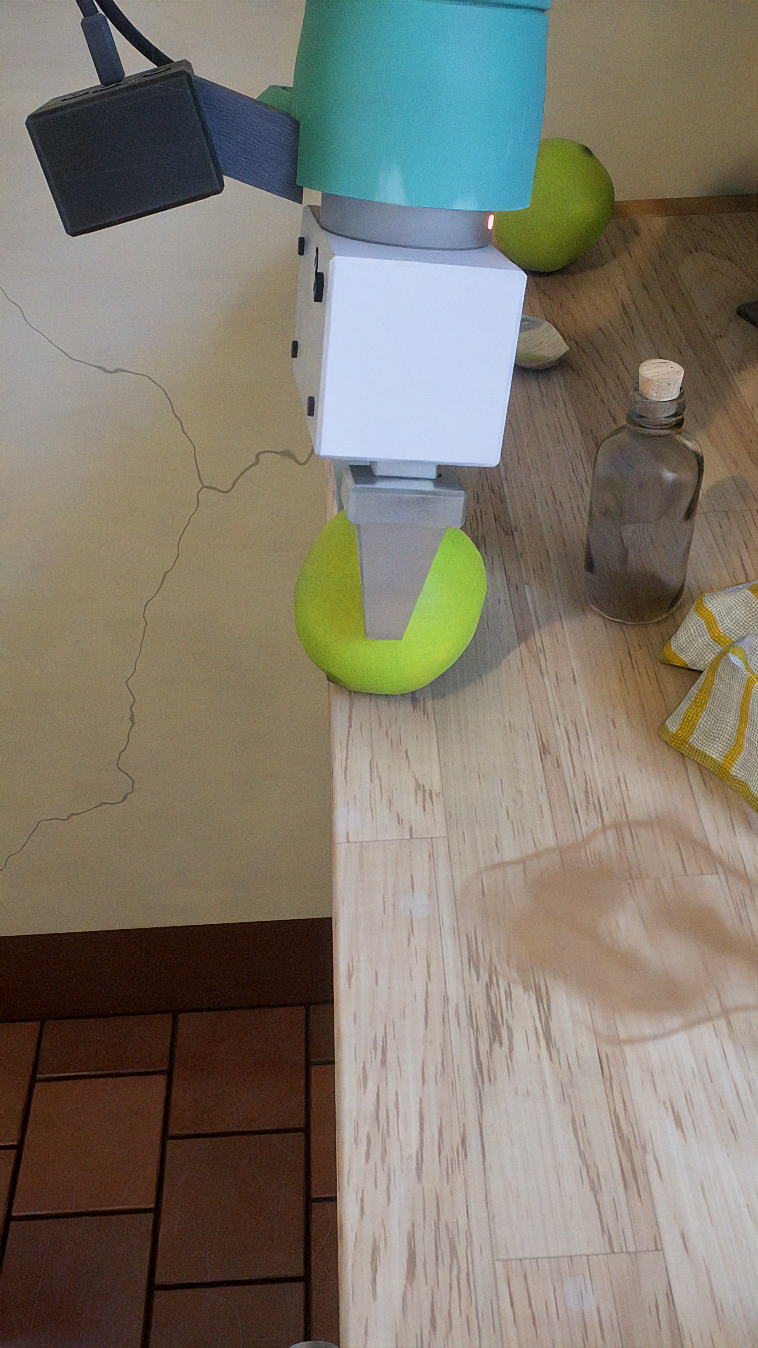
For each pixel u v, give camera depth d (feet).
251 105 1.135
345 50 1.084
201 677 3.445
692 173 2.546
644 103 2.447
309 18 1.120
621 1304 0.957
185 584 3.218
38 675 3.412
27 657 3.365
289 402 2.866
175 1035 4.537
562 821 1.322
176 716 3.544
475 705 1.459
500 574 1.644
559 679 1.487
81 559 3.147
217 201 2.540
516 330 1.150
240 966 4.410
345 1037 1.138
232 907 4.172
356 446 1.182
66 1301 3.828
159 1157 4.165
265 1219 3.994
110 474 2.978
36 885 4.042
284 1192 4.058
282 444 2.943
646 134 2.488
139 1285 3.856
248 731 3.600
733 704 1.335
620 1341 0.937
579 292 2.257
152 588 3.222
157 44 2.332
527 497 1.775
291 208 2.557
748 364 2.038
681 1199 1.016
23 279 2.634
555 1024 1.140
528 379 2.027
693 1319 0.947
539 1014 1.149
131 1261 3.911
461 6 1.053
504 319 1.142
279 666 3.430
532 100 1.131
